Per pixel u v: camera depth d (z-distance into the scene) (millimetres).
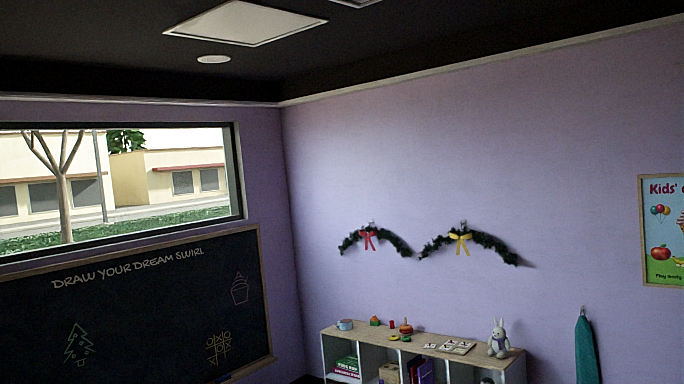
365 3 2394
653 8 2556
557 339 3239
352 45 3270
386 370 3827
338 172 4275
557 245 3170
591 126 2966
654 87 2743
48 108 3152
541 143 3162
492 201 3415
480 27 3114
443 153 3612
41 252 3164
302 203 4598
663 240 2786
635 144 2831
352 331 4033
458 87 3479
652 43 2726
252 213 4375
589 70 2939
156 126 3781
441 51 3335
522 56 3137
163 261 3696
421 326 3907
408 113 3762
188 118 3913
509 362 3185
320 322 4625
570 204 3092
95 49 2789
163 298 3690
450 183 3603
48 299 3104
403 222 3904
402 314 4012
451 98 3522
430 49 3385
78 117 3288
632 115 2825
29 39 2495
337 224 4350
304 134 4481
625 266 2935
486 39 3129
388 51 3561
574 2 2753
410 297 3943
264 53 3262
